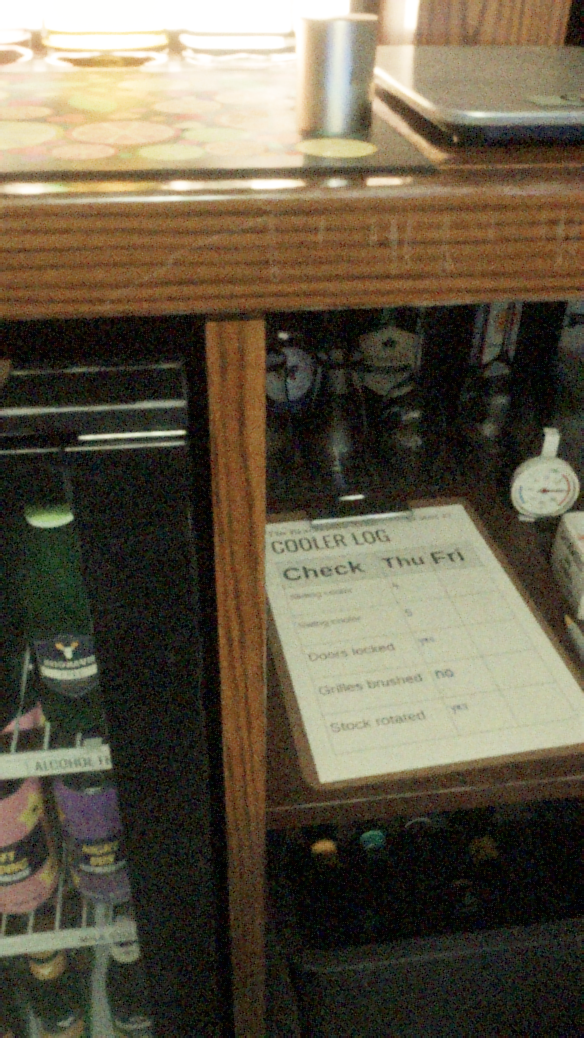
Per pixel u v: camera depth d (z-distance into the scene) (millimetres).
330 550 784
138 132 377
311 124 384
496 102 361
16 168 321
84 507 400
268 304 335
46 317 327
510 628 701
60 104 428
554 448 800
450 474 902
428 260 334
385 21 607
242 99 447
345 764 587
